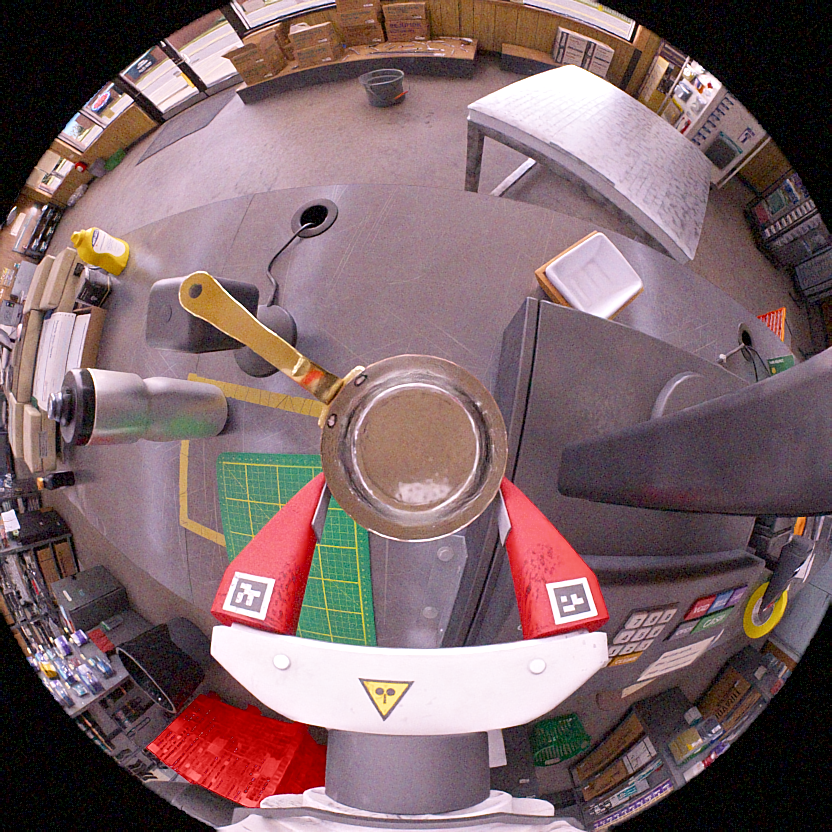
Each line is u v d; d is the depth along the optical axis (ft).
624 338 0.774
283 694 0.199
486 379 1.173
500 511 0.487
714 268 3.920
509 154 4.326
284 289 1.243
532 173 4.296
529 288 1.156
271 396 1.246
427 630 1.192
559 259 0.985
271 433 1.247
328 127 4.641
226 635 0.244
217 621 4.854
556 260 0.987
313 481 0.515
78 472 1.432
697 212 1.638
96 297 1.279
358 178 4.568
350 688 0.217
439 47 3.593
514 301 1.162
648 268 1.099
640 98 3.276
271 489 1.236
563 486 0.623
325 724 0.180
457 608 0.919
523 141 1.946
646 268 1.100
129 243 1.380
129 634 4.161
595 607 0.300
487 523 0.820
